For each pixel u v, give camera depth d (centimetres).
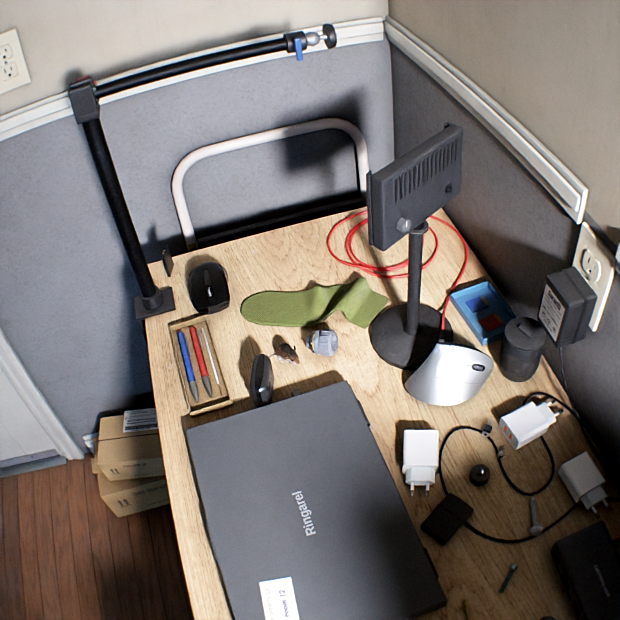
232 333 91.1
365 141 121.6
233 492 69.6
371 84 112.5
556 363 79.0
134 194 115.5
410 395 80.0
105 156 75.5
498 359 80.0
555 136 64.2
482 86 78.0
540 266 77.3
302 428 75.0
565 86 58.4
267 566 62.6
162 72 70.0
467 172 92.4
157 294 94.2
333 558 62.6
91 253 122.0
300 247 102.9
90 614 131.9
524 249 80.7
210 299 92.9
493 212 87.3
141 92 101.2
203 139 111.6
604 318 64.2
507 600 58.5
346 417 75.4
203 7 93.1
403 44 97.2
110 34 91.5
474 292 91.2
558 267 72.5
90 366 144.1
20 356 135.3
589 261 63.7
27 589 136.6
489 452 72.4
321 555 63.0
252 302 94.6
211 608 62.1
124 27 91.4
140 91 100.2
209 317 93.9
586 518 63.6
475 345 84.4
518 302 86.9
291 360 84.5
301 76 107.8
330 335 83.9
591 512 64.0
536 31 59.6
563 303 64.0
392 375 82.6
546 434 72.9
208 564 66.1
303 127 113.5
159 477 146.1
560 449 71.0
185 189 118.2
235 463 72.4
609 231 58.9
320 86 110.2
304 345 88.0
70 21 87.1
